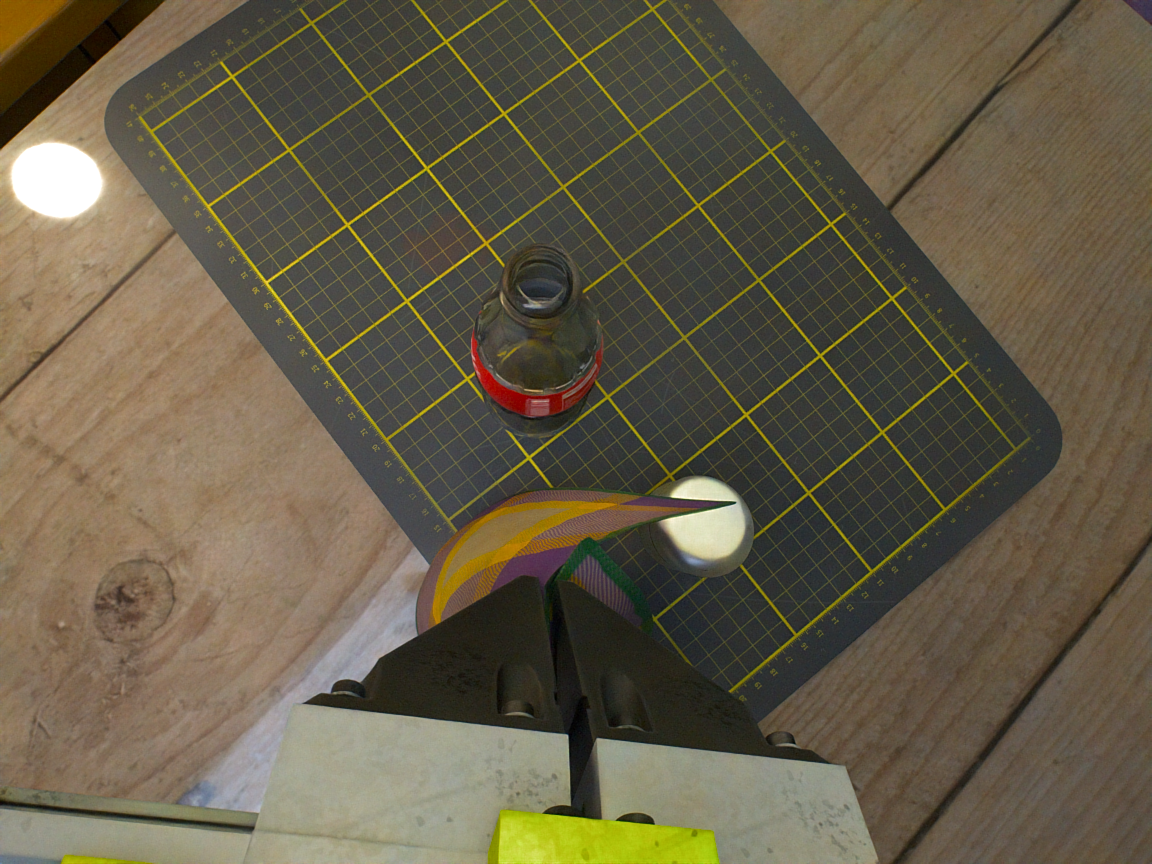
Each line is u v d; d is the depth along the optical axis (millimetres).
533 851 97
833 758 392
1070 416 418
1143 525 413
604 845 99
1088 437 417
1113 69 442
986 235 427
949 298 419
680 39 428
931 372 414
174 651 382
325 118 413
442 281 406
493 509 349
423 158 413
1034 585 407
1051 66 440
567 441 400
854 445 407
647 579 394
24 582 382
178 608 384
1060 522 411
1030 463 411
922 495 406
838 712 395
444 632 153
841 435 407
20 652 378
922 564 402
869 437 408
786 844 117
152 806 118
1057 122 436
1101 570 409
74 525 386
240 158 408
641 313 409
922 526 404
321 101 414
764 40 433
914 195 427
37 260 400
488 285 407
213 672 382
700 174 420
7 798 114
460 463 396
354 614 388
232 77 413
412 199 410
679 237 415
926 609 403
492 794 114
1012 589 406
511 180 414
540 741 123
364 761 114
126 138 406
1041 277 426
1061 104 438
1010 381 415
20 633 379
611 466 400
